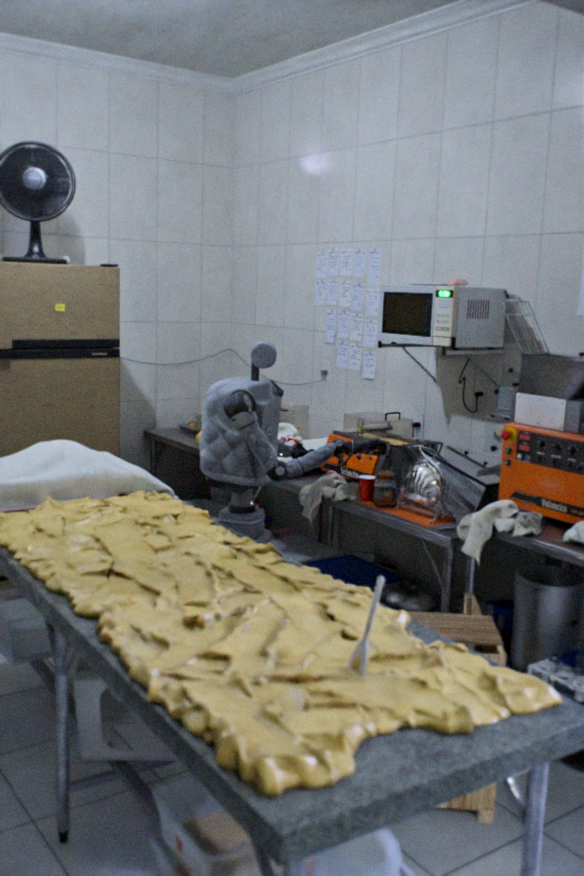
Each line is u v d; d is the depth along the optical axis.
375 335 4.727
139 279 5.517
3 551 2.759
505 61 3.876
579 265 3.632
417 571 4.583
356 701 1.749
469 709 1.724
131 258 5.464
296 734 1.612
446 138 4.200
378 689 1.834
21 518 3.077
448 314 3.759
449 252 4.235
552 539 3.045
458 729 1.711
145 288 5.551
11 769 3.033
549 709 1.824
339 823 1.436
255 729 1.637
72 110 5.105
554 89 3.674
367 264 4.742
